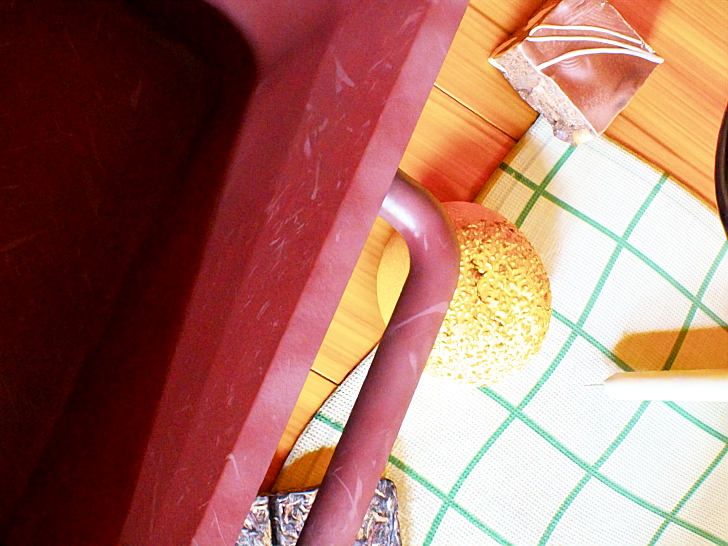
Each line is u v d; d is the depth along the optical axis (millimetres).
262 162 343
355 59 311
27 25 428
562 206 507
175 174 439
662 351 517
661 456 510
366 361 464
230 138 397
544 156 506
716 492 518
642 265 519
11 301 414
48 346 417
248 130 379
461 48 499
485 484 477
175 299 354
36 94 426
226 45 428
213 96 446
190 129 445
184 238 383
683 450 515
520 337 453
